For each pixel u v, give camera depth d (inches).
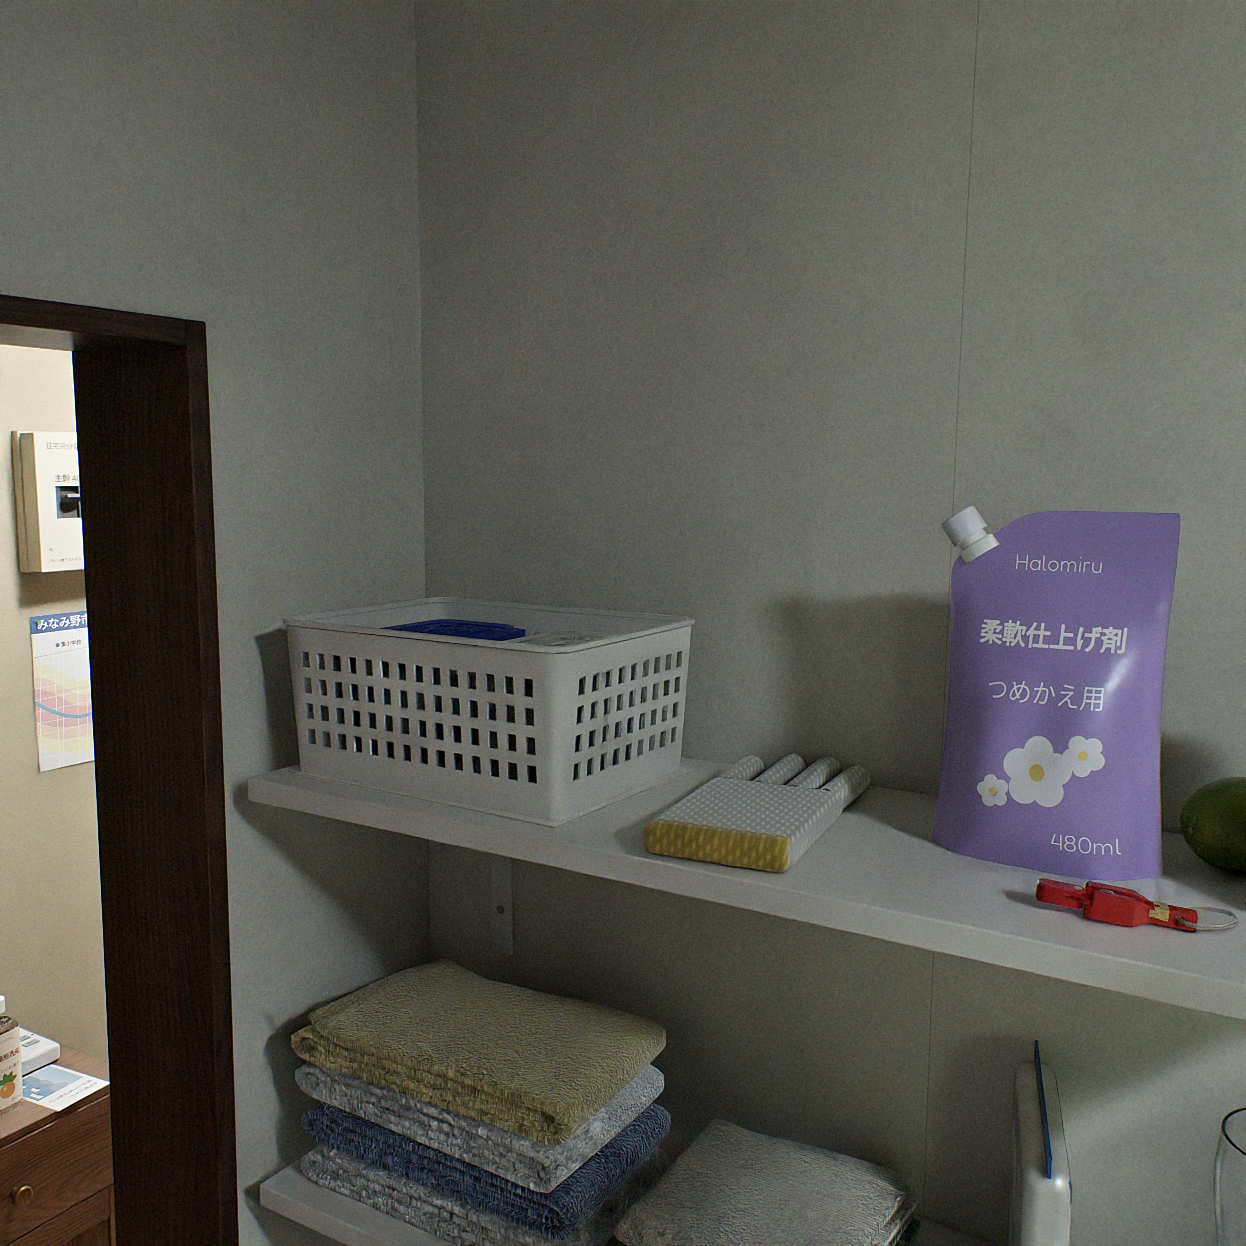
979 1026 34.58
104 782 38.08
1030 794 27.50
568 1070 33.73
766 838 27.65
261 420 36.65
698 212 36.31
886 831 30.97
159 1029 38.00
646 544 38.57
